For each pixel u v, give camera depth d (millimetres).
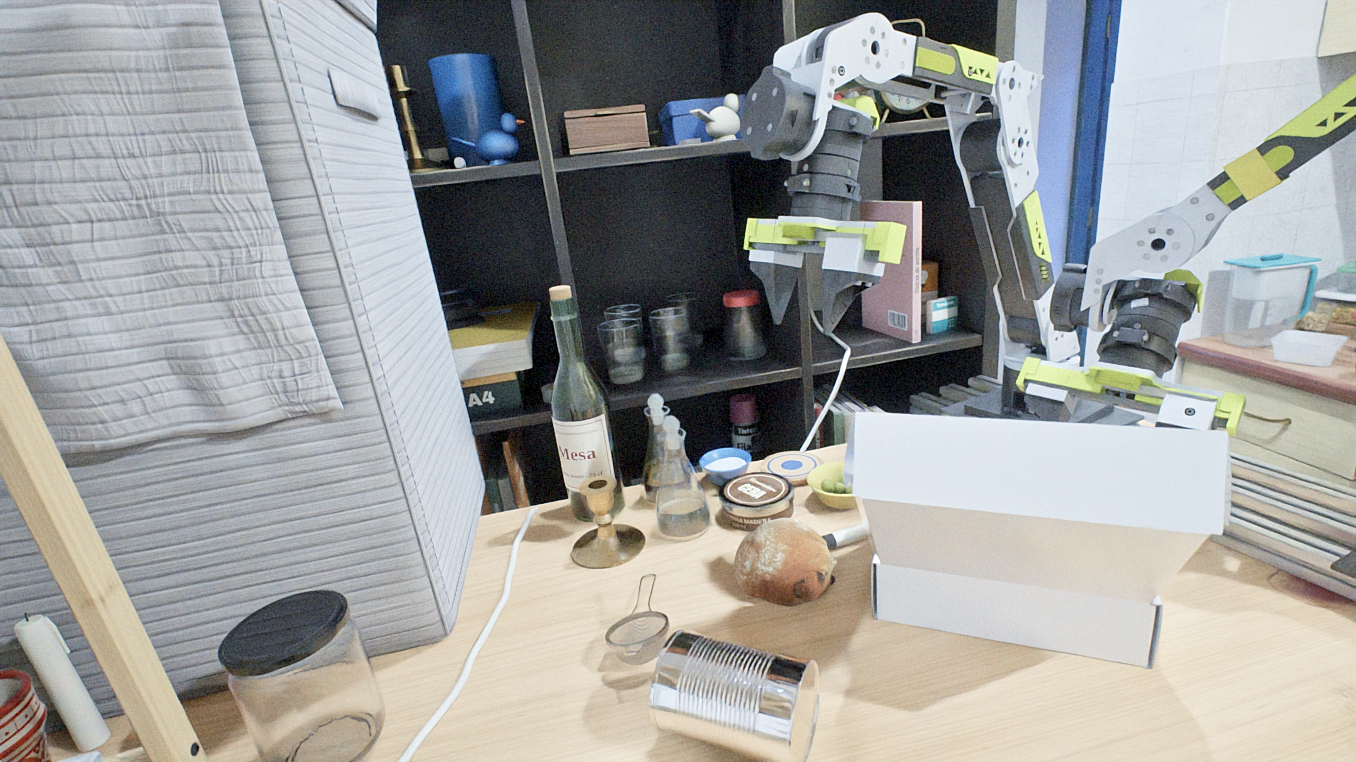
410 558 598
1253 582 592
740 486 800
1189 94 1532
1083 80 2795
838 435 1141
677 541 759
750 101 556
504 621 653
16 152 432
